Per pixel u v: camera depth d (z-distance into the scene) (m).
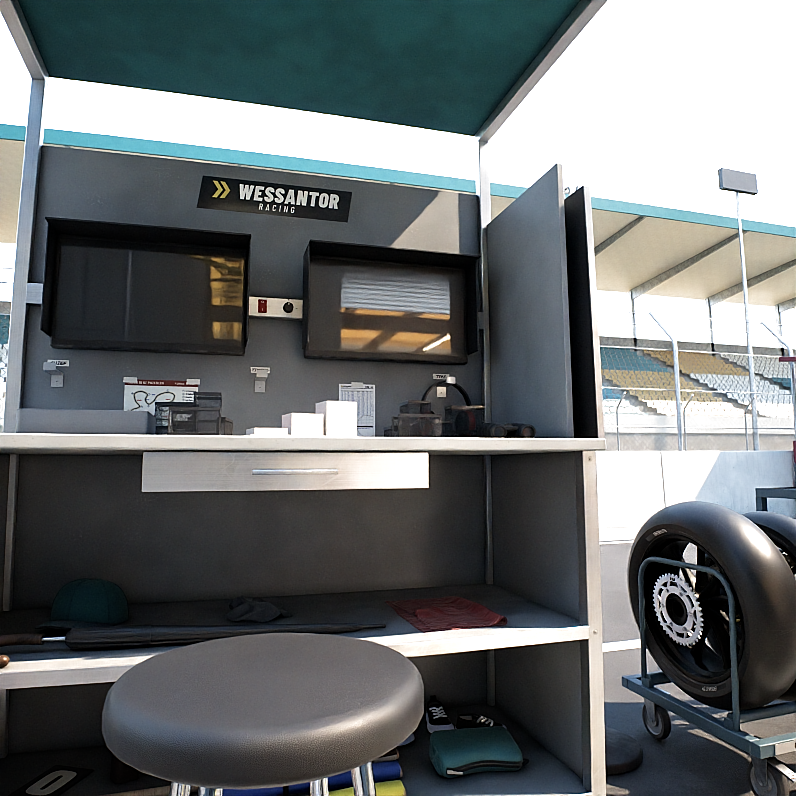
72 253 1.736
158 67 1.833
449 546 2.032
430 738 1.601
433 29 1.685
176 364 1.856
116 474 1.776
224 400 1.884
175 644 1.343
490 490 2.068
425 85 1.944
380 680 0.616
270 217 1.986
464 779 1.513
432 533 2.020
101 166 1.857
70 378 1.769
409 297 2.007
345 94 1.990
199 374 1.872
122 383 1.807
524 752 1.655
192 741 0.495
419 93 1.987
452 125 2.180
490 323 2.120
